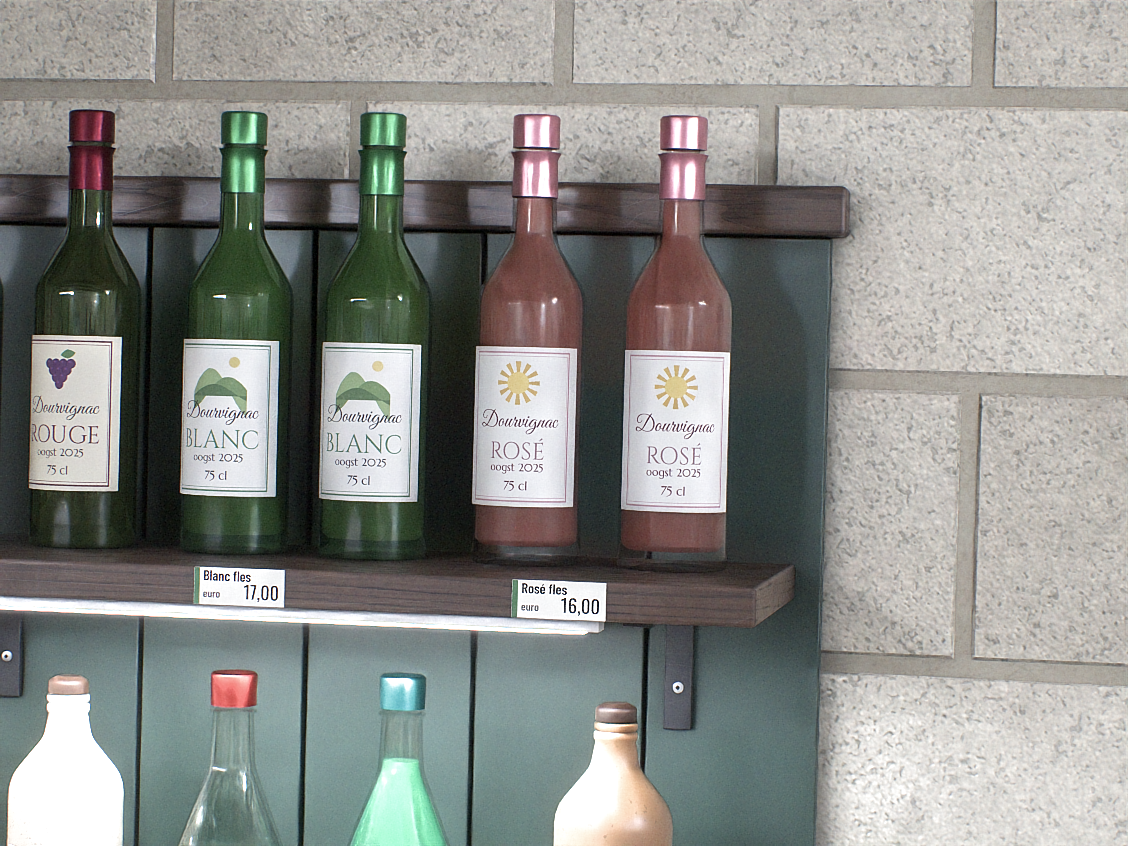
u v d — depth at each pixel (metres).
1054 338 1.979
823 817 2.013
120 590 1.831
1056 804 1.983
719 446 1.879
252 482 1.928
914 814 2.001
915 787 2.001
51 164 2.110
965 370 1.990
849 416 2.005
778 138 2.011
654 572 1.872
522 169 1.908
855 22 2.002
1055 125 1.977
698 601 1.763
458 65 2.053
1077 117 1.974
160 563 1.833
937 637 1.996
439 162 2.056
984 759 1.992
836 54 2.005
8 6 2.114
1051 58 1.977
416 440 1.920
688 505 1.869
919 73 1.995
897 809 2.003
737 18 2.017
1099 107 1.973
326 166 2.071
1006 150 1.983
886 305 2.000
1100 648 1.975
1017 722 1.988
